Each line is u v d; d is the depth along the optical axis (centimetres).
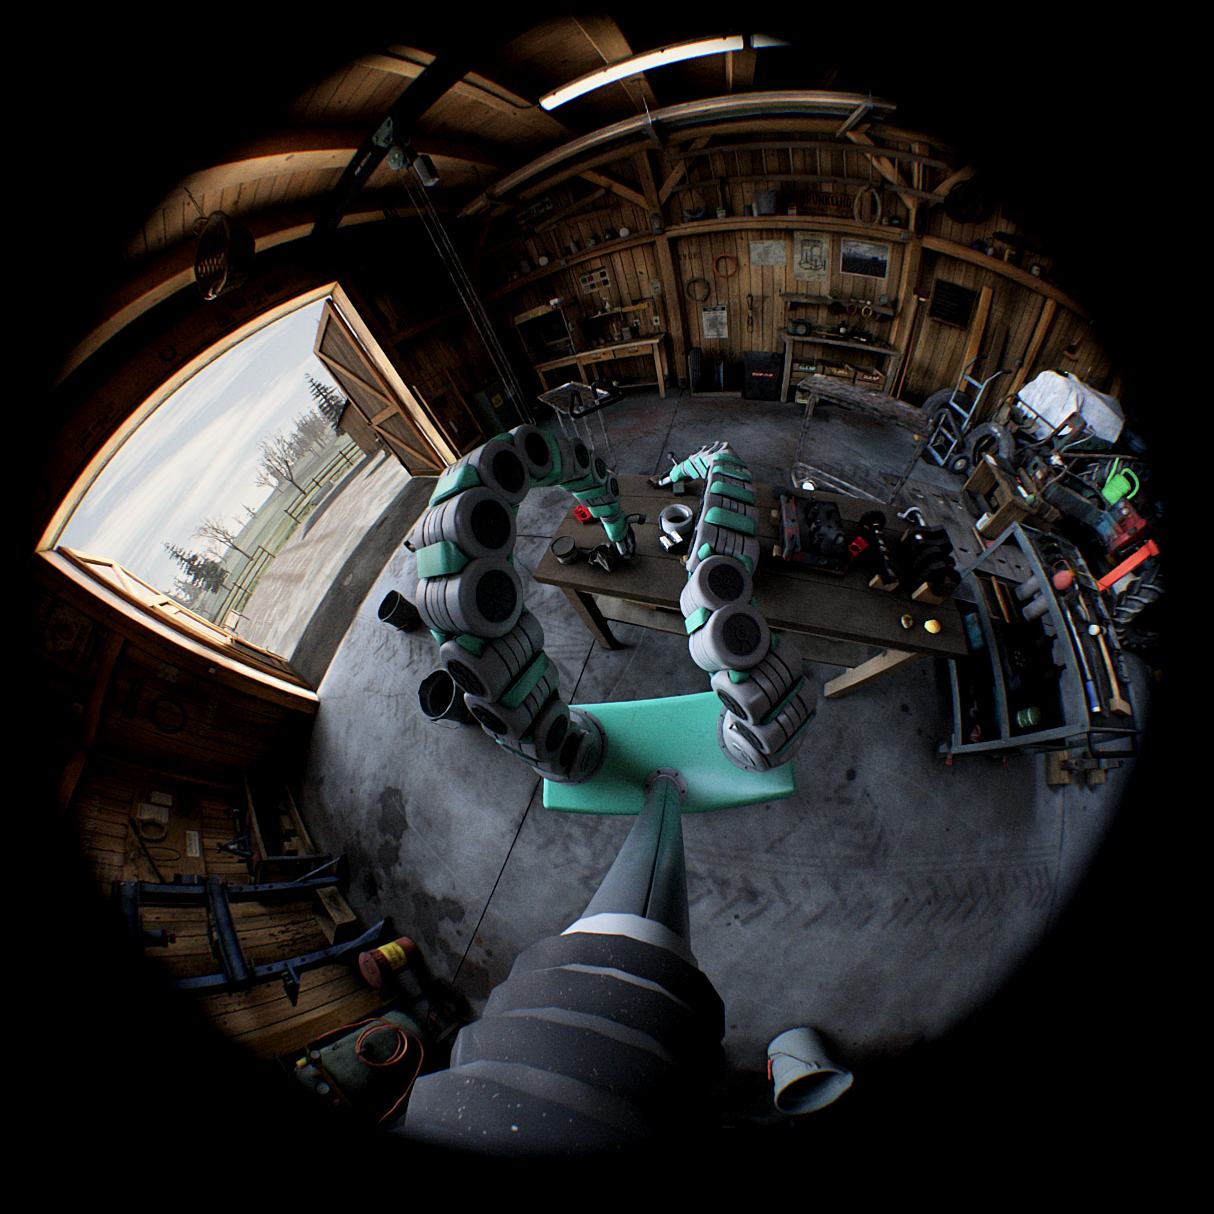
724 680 33.1
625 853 12.8
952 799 46.7
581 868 96.4
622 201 136.0
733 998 37.2
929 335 104.4
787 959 42.1
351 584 320.4
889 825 59.0
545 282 250.9
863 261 91.7
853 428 197.0
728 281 189.0
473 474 25.3
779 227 105.7
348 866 109.8
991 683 51.1
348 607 289.2
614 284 236.9
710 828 92.7
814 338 171.2
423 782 140.9
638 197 124.8
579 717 53.2
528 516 253.6
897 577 54.0
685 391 325.3
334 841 123.2
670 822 18.8
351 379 263.0
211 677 108.4
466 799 129.4
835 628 55.6
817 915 50.4
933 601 44.8
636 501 102.3
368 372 235.6
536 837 110.0
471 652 25.9
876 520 58.9
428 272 192.8
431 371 276.7
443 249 186.2
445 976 61.2
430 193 97.0
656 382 316.8
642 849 12.6
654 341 256.0
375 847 118.0
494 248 201.9
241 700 140.4
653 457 249.1
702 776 45.3
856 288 121.2
